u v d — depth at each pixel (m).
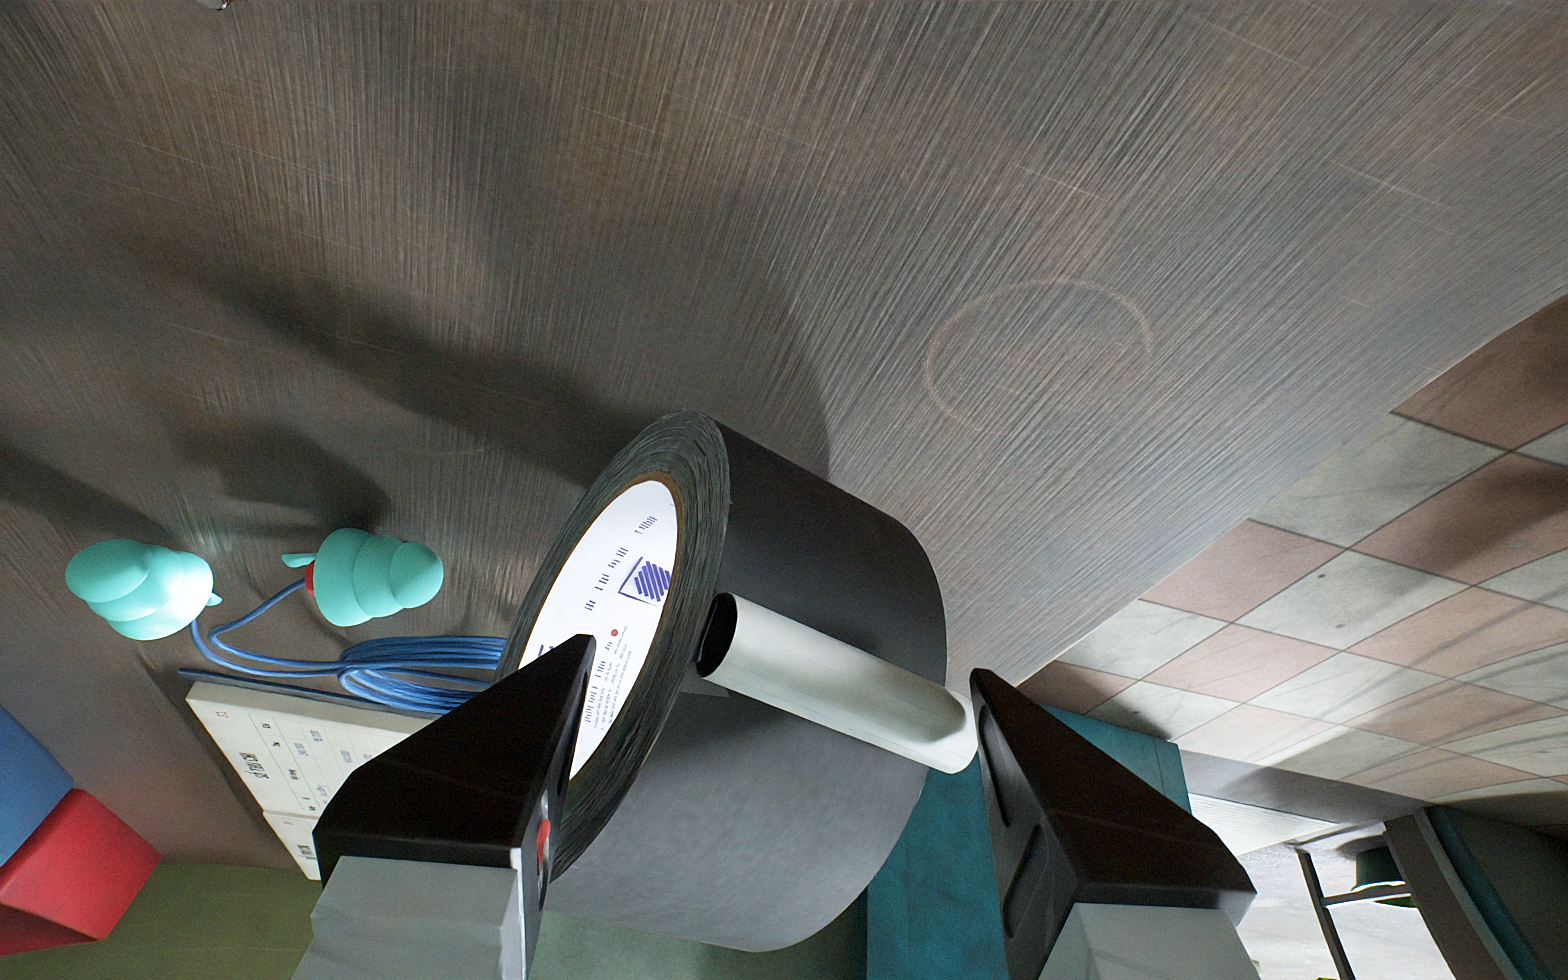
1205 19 0.142
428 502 0.263
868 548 0.191
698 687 0.152
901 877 1.657
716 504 0.172
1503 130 0.155
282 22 0.151
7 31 0.159
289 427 0.238
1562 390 1.221
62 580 0.314
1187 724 2.170
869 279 0.188
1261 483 0.235
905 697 0.163
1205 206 0.169
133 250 0.193
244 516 0.275
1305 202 0.167
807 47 0.149
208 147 0.171
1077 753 0.149
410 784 0.118
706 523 0.173
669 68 0.154
